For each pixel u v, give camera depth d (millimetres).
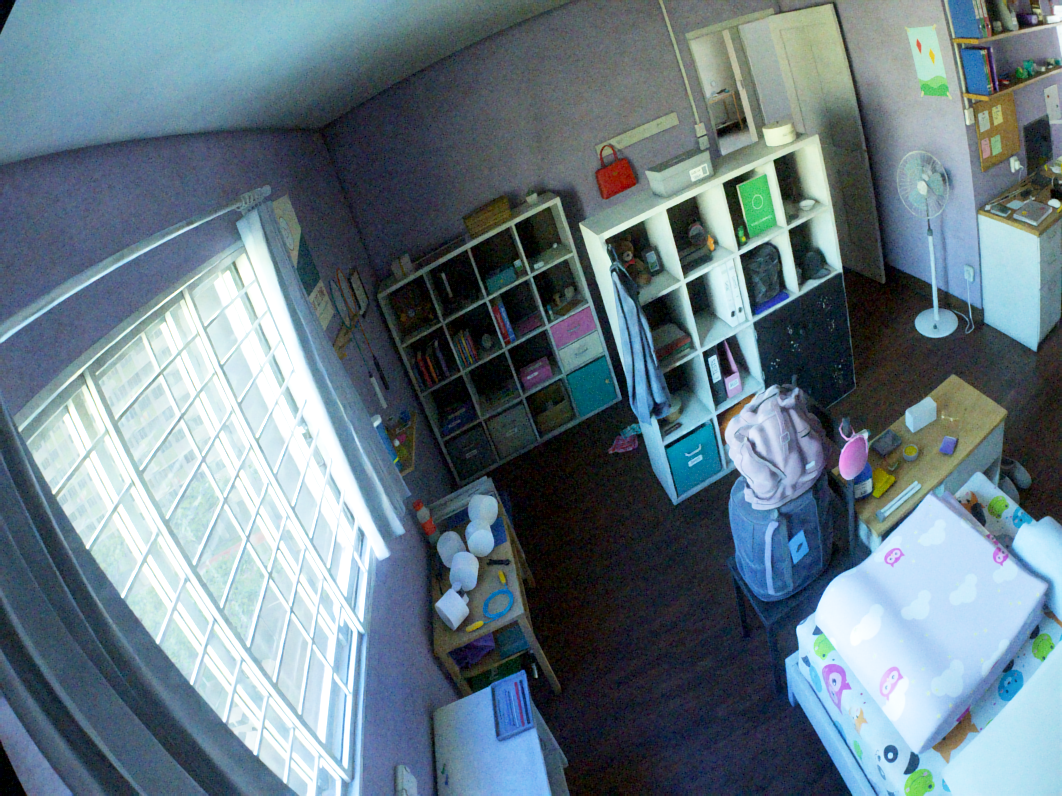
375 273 4300
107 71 729
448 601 2440
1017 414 2444
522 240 4434
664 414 3031
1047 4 2503
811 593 1932
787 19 3975
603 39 4065
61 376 751
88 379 873
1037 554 1259
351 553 2028
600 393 4511
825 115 4095
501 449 4528
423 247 4317
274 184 2456
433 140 4079
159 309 1235
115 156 1082
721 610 2613
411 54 3003
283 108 2330
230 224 1811
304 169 3103
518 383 4376
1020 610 1186
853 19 3348
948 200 3157
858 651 1489
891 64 3176
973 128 2714
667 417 3315
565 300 4542
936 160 2879
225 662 1147
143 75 889
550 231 4454
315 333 2022
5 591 424
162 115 1217
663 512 3360
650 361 2839
